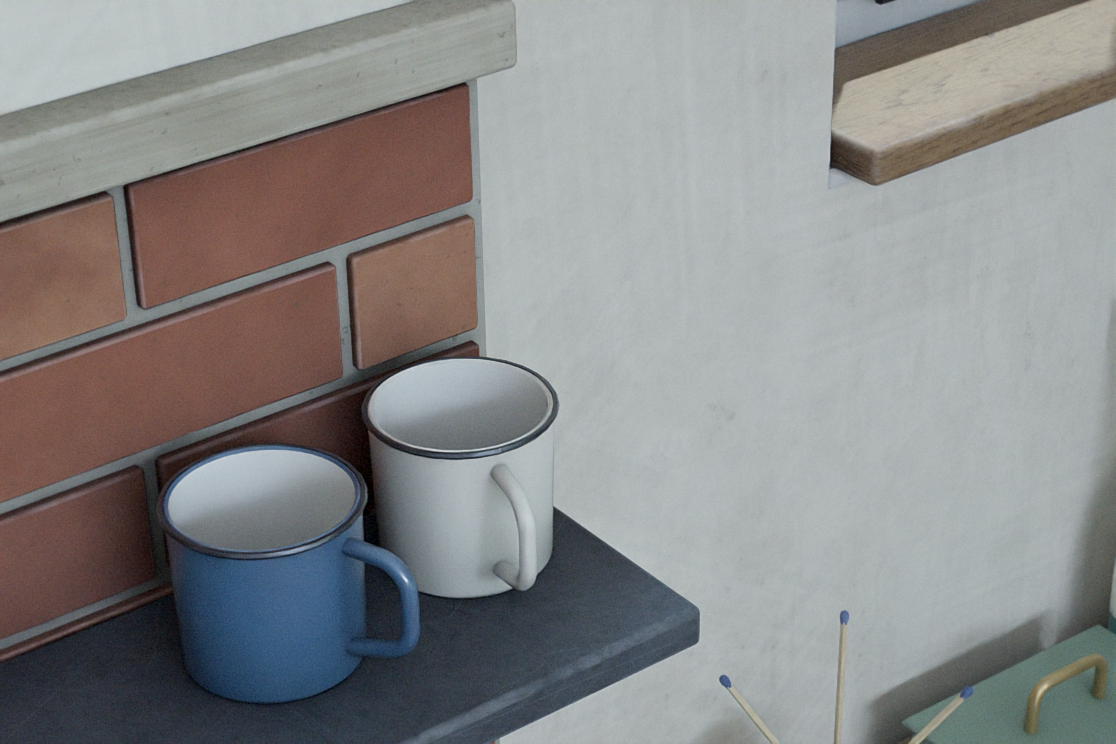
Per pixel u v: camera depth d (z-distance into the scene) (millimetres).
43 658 1097
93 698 1070
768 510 1429
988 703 1531
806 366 1399
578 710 1394
